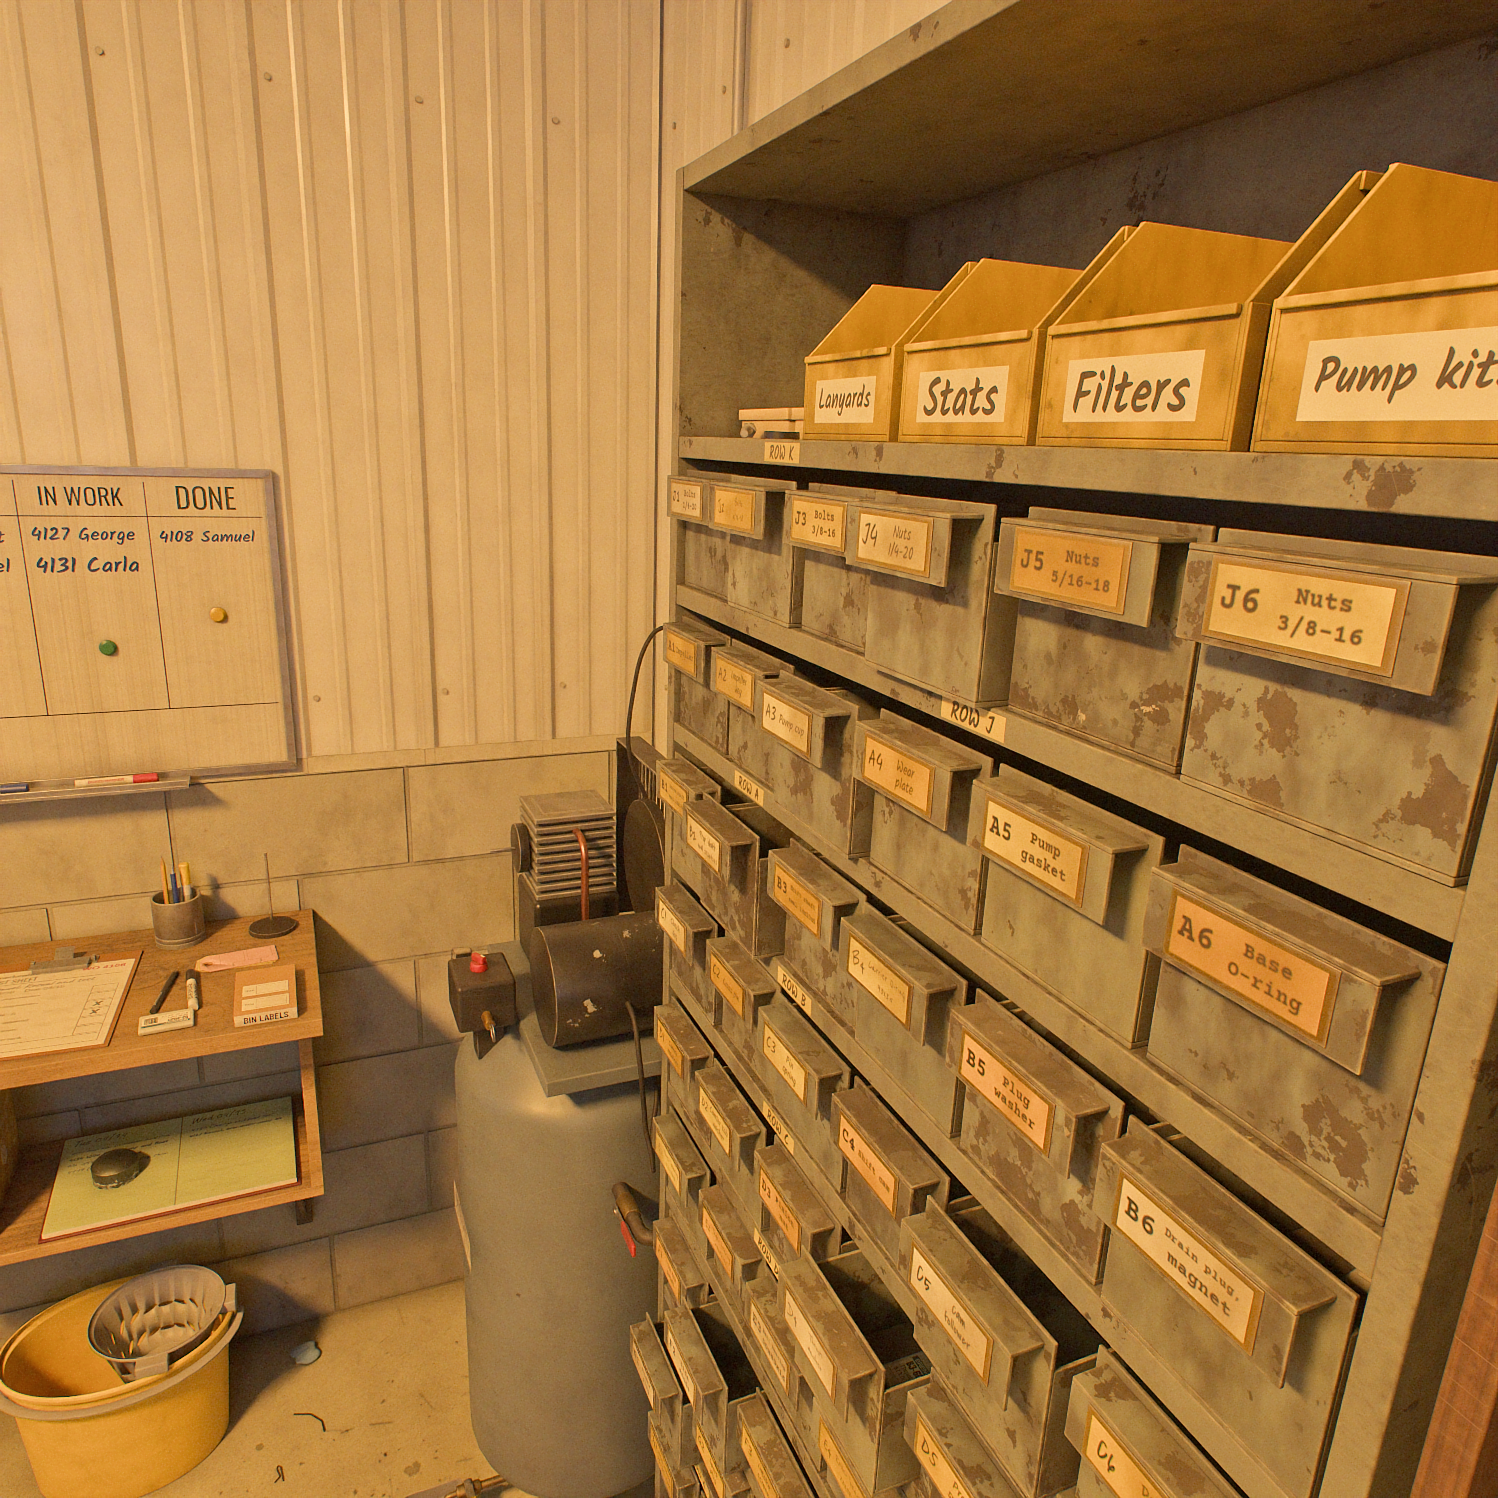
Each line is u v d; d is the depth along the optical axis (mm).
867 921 826
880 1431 816
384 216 1788
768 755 1005
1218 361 500
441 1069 2247
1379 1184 455
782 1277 899
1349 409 441
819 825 880
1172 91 734
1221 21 614
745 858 1007
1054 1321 800
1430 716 411
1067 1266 645
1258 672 482
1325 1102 476
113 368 1692
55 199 1612
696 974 1231
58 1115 1968
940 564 641
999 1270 800
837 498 796
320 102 1710
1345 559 424
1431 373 409
